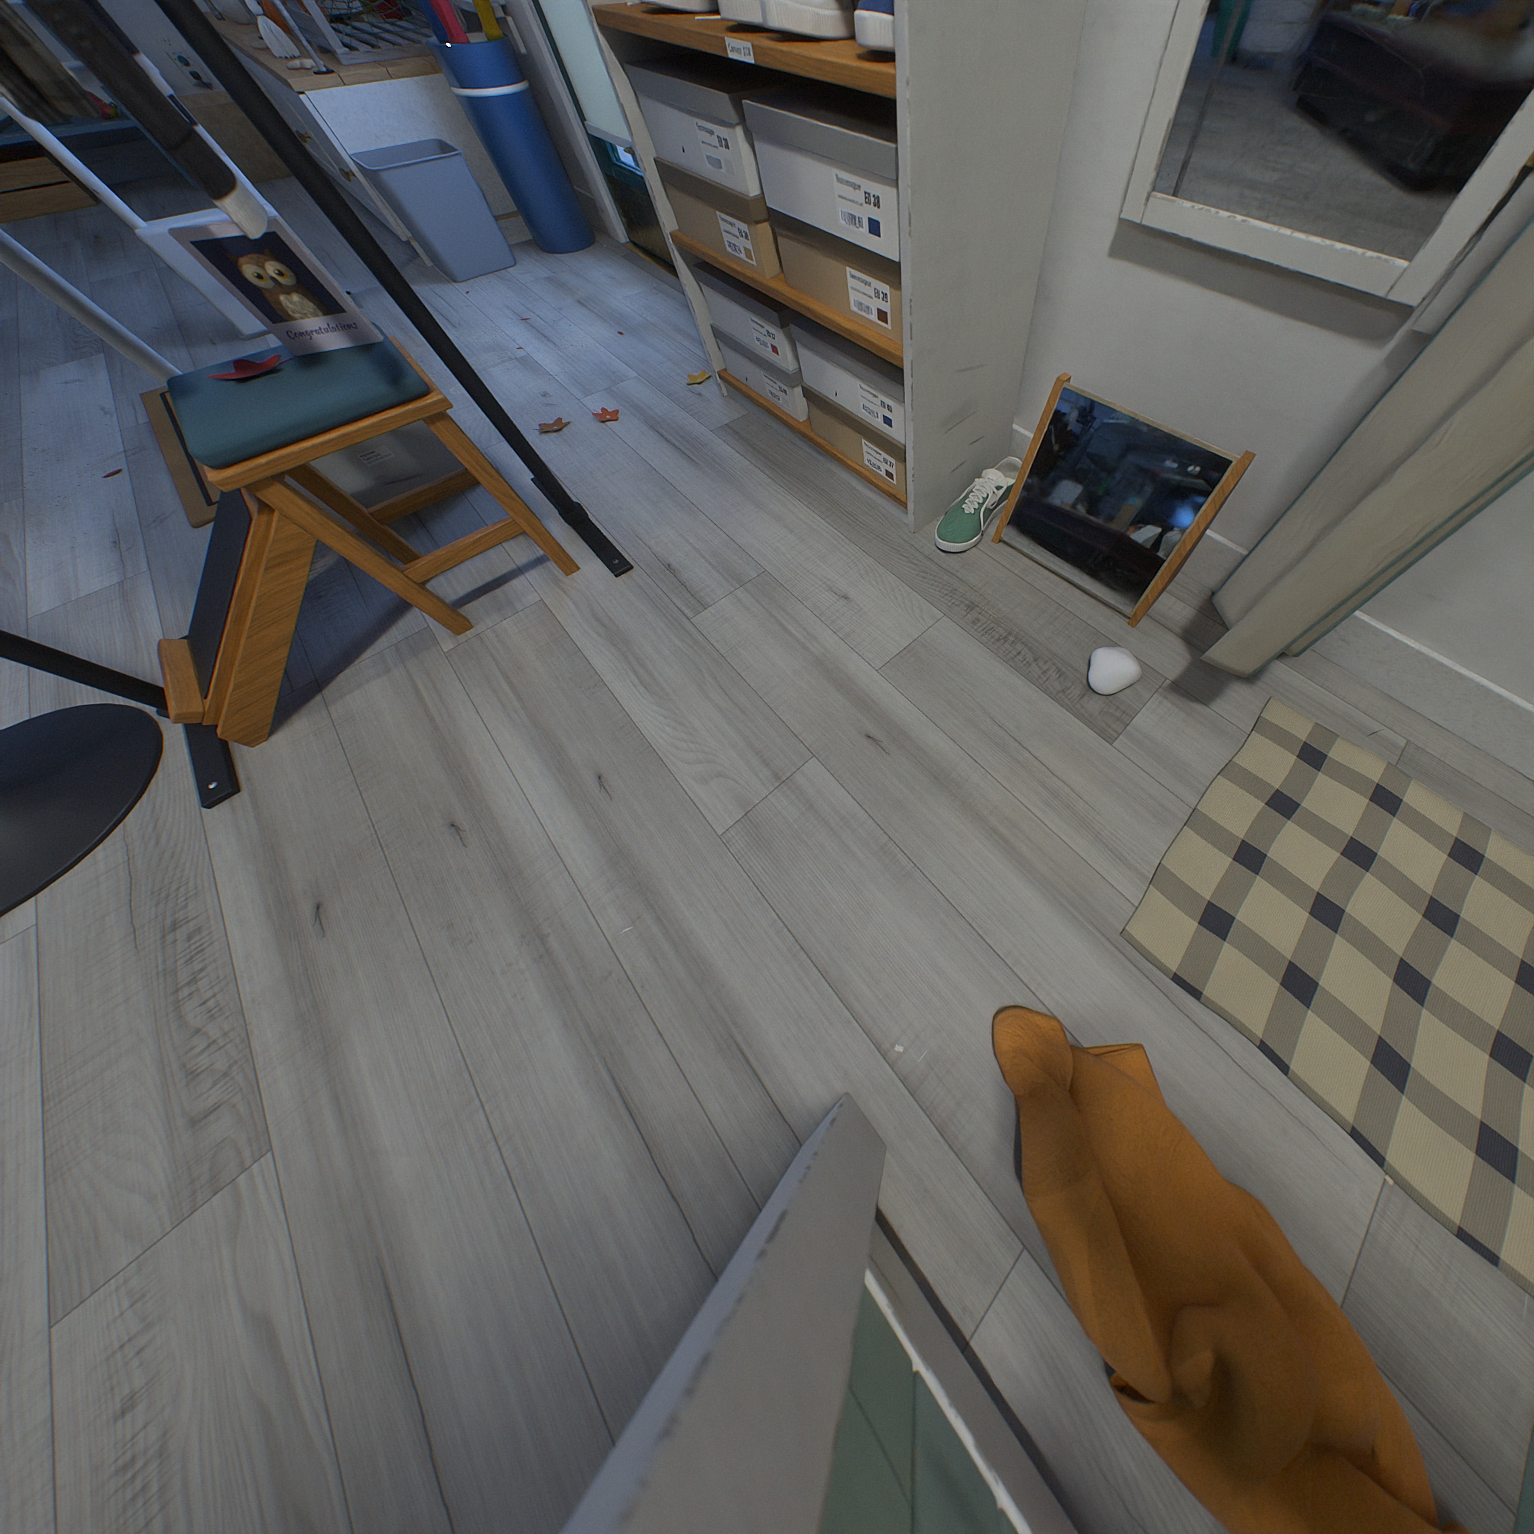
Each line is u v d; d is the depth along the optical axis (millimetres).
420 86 1551
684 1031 600
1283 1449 366
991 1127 555
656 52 871
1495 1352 471
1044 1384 460
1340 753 789
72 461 1180
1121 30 607
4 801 714
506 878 691
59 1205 519
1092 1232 428
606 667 877
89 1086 570
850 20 615
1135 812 744
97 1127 552
